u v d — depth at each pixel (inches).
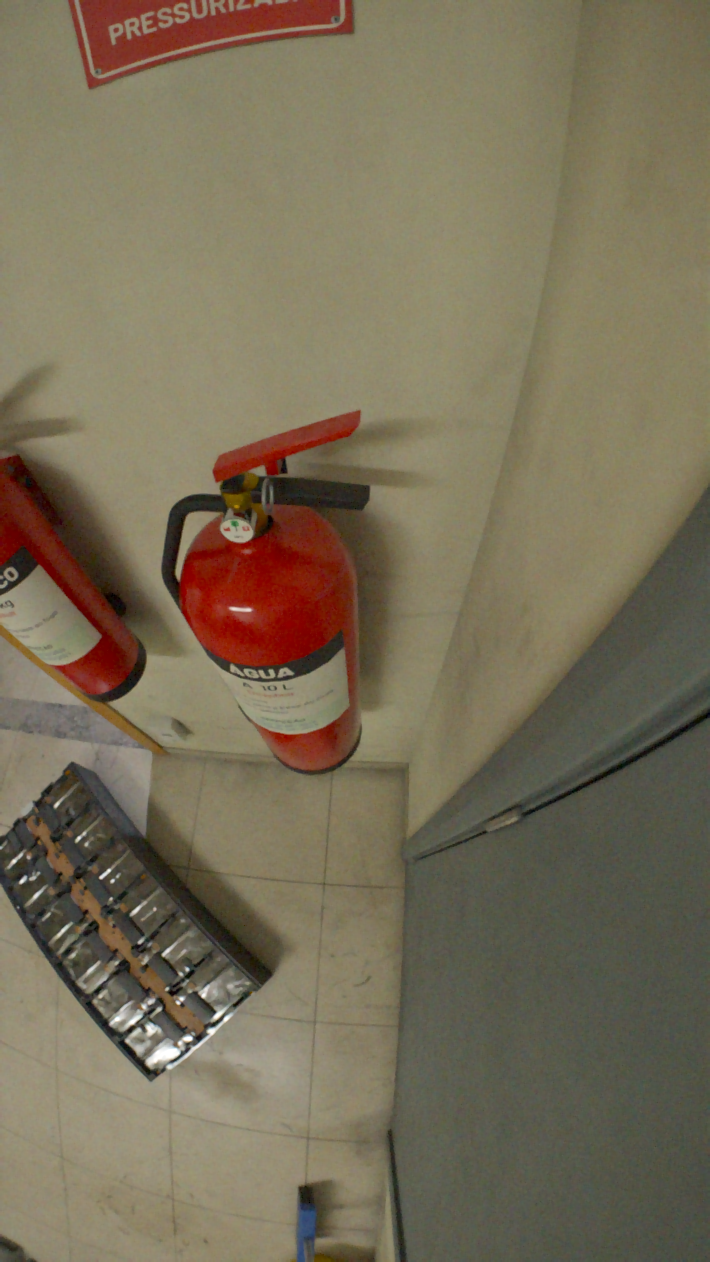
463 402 13.59
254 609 13.55
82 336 11.04
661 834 5.78
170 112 4.82
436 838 25.79
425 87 4.53
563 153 5.61
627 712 6.56
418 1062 24.25
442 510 18.22
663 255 4.24
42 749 57.74
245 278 9.97
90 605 20.07
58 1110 29.09
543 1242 3.14
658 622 5.61
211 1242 19.27
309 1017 40.30
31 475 16.36
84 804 47.91
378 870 49.53
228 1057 37.17
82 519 19.13
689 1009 3.81
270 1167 28.30
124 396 13.44
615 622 6.91
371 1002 41.21
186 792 54.83
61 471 16.37
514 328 10.94
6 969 39.99
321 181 7.32
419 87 4.55
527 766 11.15
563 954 8.28
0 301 8.99
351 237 8.87
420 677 32.50
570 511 9.82
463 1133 10.97
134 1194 22.78
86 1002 35.35
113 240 8.22
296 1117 32.93
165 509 18.71
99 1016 34.92
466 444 15.15
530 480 12.61
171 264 9.31
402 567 21.75
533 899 10.77
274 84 4.49
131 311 10.54
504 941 12.49
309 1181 27.18
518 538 14.04
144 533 20.12
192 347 11.97
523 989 10.05
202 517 19.18
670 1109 3.00
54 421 14.02
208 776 55.99
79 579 19.08
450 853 23.50
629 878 6.45
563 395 9.54
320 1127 32.16
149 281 9.71
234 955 40.18
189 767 56.63
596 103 3.40
